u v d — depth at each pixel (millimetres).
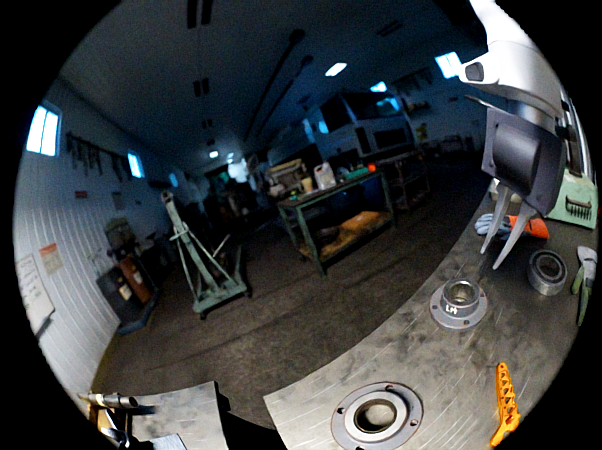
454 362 142
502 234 282
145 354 1229
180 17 1220
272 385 882
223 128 10057
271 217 6069
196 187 20280
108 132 2736
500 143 82
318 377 215
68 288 815
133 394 599
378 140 4180
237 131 11879
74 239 1264
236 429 149
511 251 231
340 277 1845
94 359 670
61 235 915
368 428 111
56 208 815
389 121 4321
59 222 886
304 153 6743
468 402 73
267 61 4795
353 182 1927
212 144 11952
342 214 3784
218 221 9827
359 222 2278
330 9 2442
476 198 2118
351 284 1675
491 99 3147
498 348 108
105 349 1026
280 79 6584
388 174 6187
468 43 2218
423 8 1639
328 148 5251
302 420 146
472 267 276
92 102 1492
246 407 718
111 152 2932
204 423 115
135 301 1984
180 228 1653
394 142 4429
